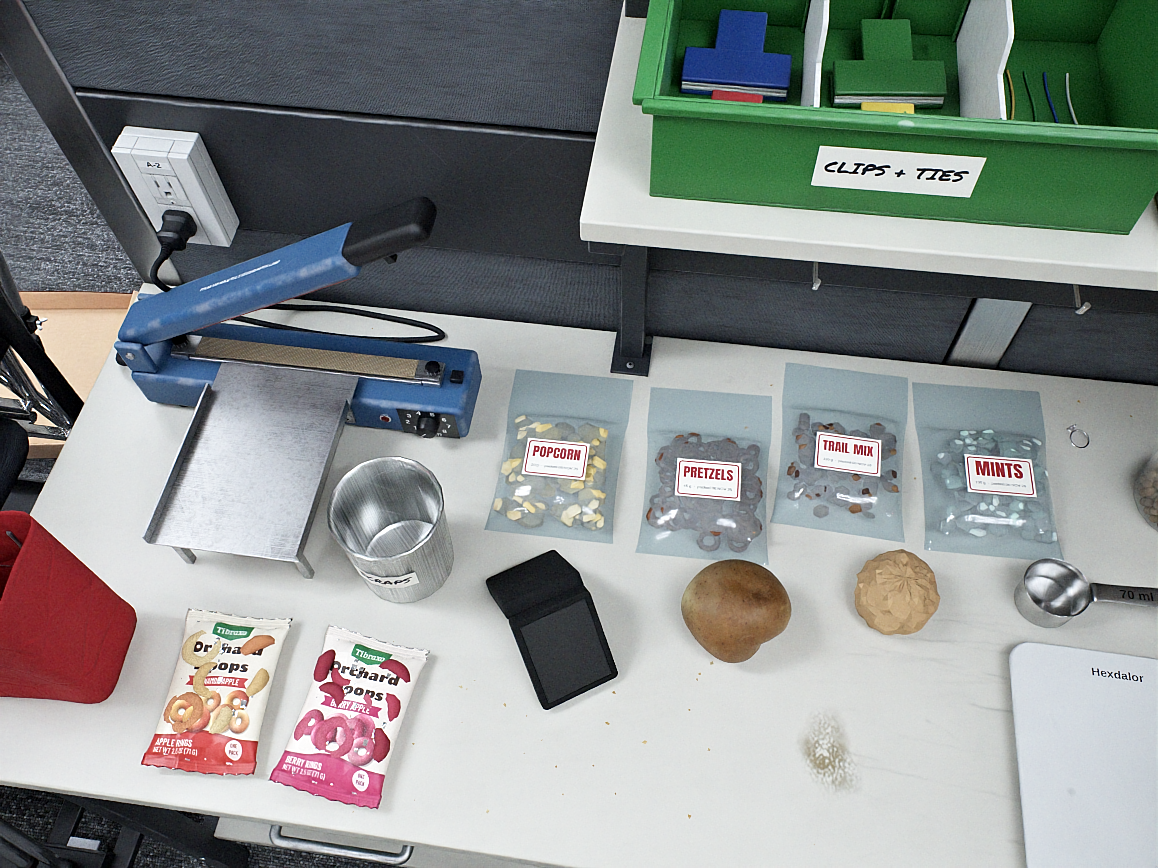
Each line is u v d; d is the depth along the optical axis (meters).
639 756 0.843
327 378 0.977
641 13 0.704
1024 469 0.931
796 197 0.600
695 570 0.929
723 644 0.839
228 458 0.933
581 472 0.943
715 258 0.963
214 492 0.915
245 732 0.843
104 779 0.848
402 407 0.970
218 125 0.915
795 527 0.949
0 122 2.405
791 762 0.837
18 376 1.243
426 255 1.029
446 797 0.831
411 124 0.878
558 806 0.824
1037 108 0.642
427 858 1.360
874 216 0.603
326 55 0.832
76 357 2.030
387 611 0.918
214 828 1.407
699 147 0.578
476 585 0.928
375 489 0.901
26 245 2.198
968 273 0.598
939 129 0.536
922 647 0.885
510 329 1.083
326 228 1.013
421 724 0.863
